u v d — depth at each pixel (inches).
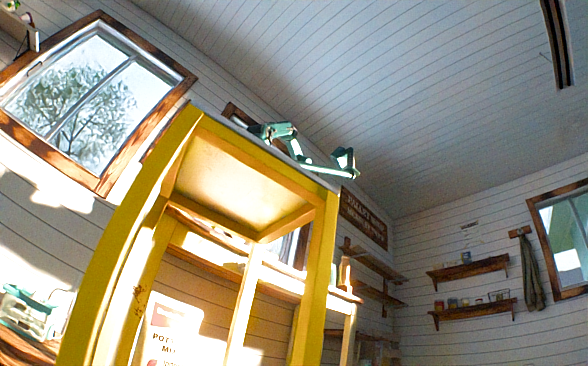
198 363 40.25
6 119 20.69
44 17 25.00
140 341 26.82
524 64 46.15
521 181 81.75
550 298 55.53
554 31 27.36
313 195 19.66
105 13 38.26
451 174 92.99
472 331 72.86
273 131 27.58
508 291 69.36
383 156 92.79
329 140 90.71
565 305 50.03
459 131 74.32
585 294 45.43
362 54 59.81
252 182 21.58
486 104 62.20
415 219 118.78
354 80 67.60
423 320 90.34
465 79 57.80
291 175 18.60
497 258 73.57
